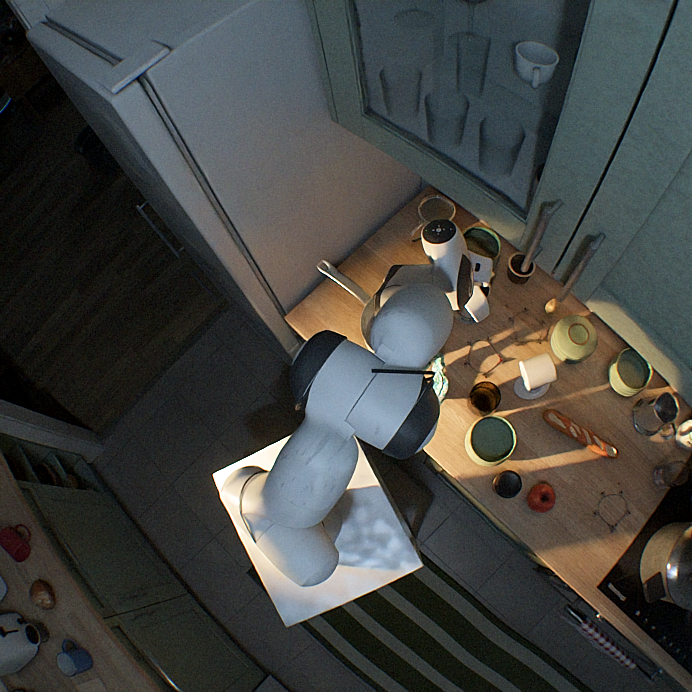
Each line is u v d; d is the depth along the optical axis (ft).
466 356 4.147
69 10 2.264
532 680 5.552
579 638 5.671
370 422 2.061
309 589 3.591
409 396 2.076
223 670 5.030
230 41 1.980
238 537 6.764
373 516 3.723
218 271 4.154
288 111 2.675
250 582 6.534
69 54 2.019
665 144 1.233
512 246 4.417
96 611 3.867
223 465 7.125
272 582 3.637
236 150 2.615
